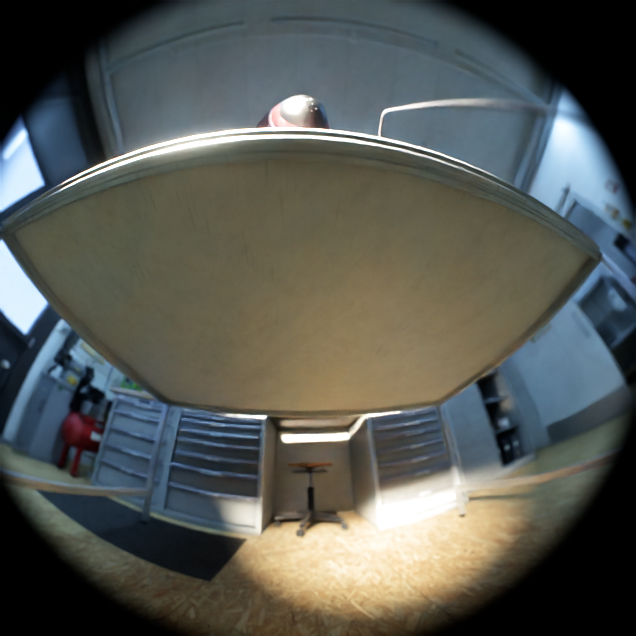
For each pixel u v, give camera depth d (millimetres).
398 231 329
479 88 1011
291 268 393
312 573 432
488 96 1043
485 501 746
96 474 873
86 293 415
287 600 268
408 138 1663
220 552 536
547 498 365
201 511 899
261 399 988
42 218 227
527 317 521
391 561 449
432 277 405
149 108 1257
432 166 214
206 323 519
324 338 573
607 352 719
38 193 825
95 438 1078
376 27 700
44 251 288
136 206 270
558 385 1284
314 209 304
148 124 1393
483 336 598
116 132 1263
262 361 674
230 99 1375
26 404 784
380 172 254
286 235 339
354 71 1177
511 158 1515
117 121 1243
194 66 1029
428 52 874
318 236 341
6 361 662
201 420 1329
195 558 434
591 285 1602
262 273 401
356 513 1296
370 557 517
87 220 266
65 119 759
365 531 852
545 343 1548
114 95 994
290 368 713
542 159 1185
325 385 840
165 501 890
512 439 1326
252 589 311
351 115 1543
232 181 264
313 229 331
